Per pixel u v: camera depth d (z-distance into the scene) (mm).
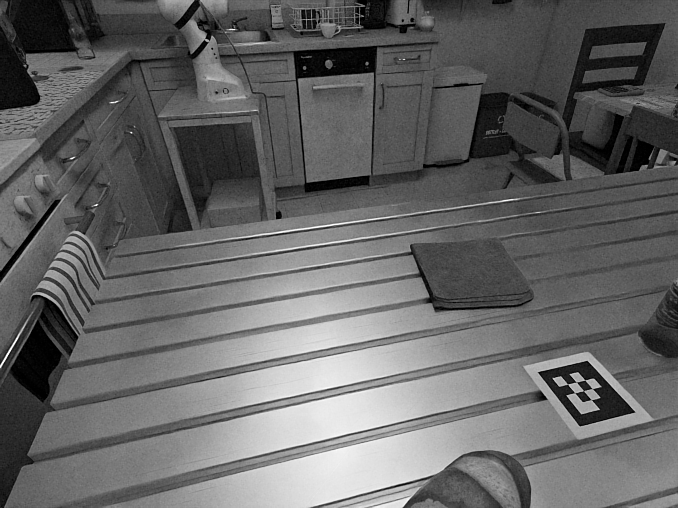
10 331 709
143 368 404
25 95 1082
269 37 2112
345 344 423
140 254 575
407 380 399
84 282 855
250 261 547
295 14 2244
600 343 419
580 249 565
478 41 2778
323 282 507
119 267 542
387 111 2306
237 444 338
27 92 1082
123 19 2226
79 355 420
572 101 2006
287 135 2252
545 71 2947
